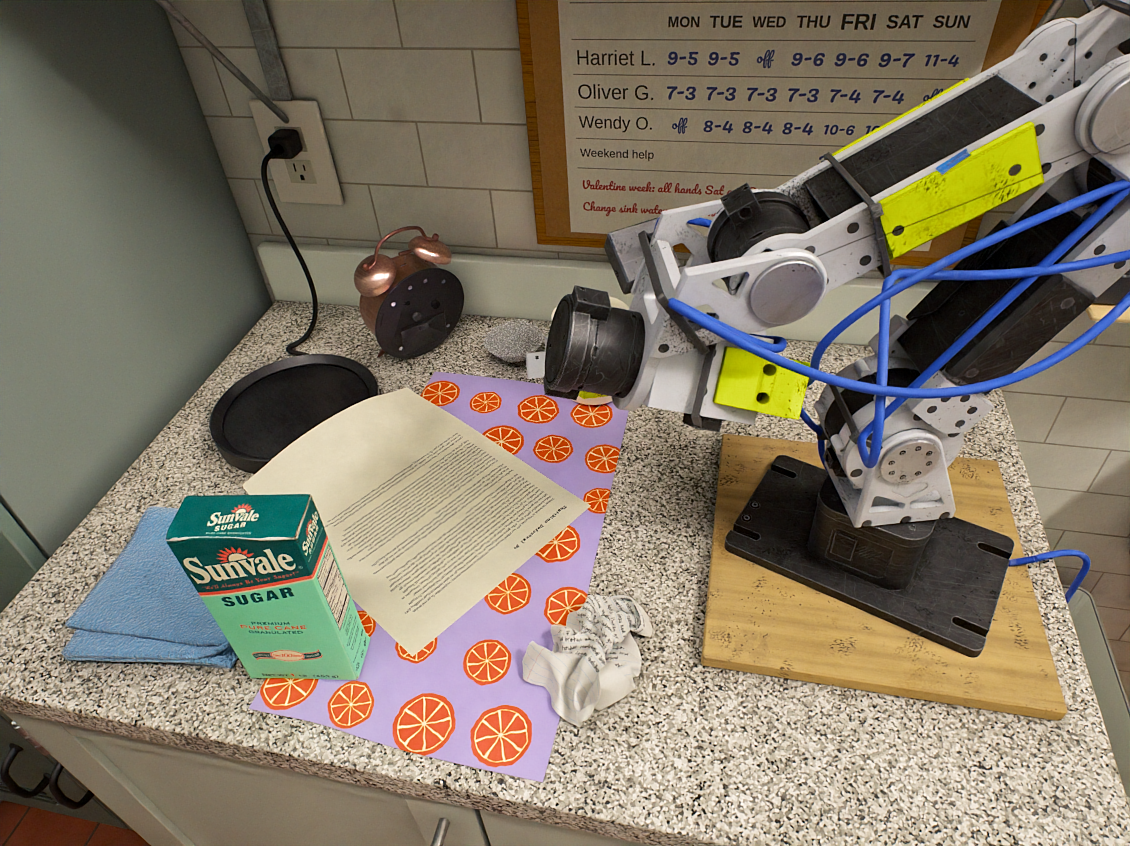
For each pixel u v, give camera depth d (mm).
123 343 818
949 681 570
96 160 760
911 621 598
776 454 755
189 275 906
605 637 602
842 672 580
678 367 480
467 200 906
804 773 541
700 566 678
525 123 829
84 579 706
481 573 684
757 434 799
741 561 662
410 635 641
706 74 740
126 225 806
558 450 797
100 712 606
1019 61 425
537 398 860
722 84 743
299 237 993
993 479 715
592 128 798
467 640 635
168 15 833
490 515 735
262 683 617
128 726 605
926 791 527
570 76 768
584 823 538
